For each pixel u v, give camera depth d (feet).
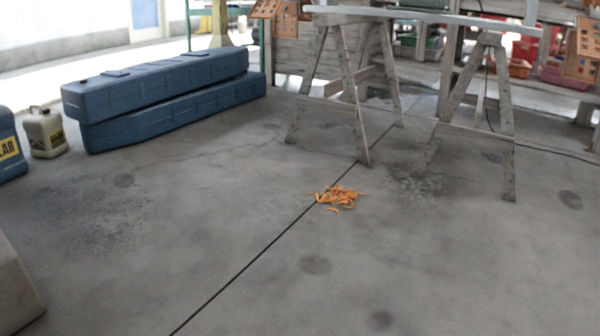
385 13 4.294
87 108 4.397
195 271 2.909
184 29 21.651
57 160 4.808
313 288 2.775
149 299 2.567
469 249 3.174
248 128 6.110
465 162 4.967
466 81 3.763
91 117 4.480
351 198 4.069
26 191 3.933
